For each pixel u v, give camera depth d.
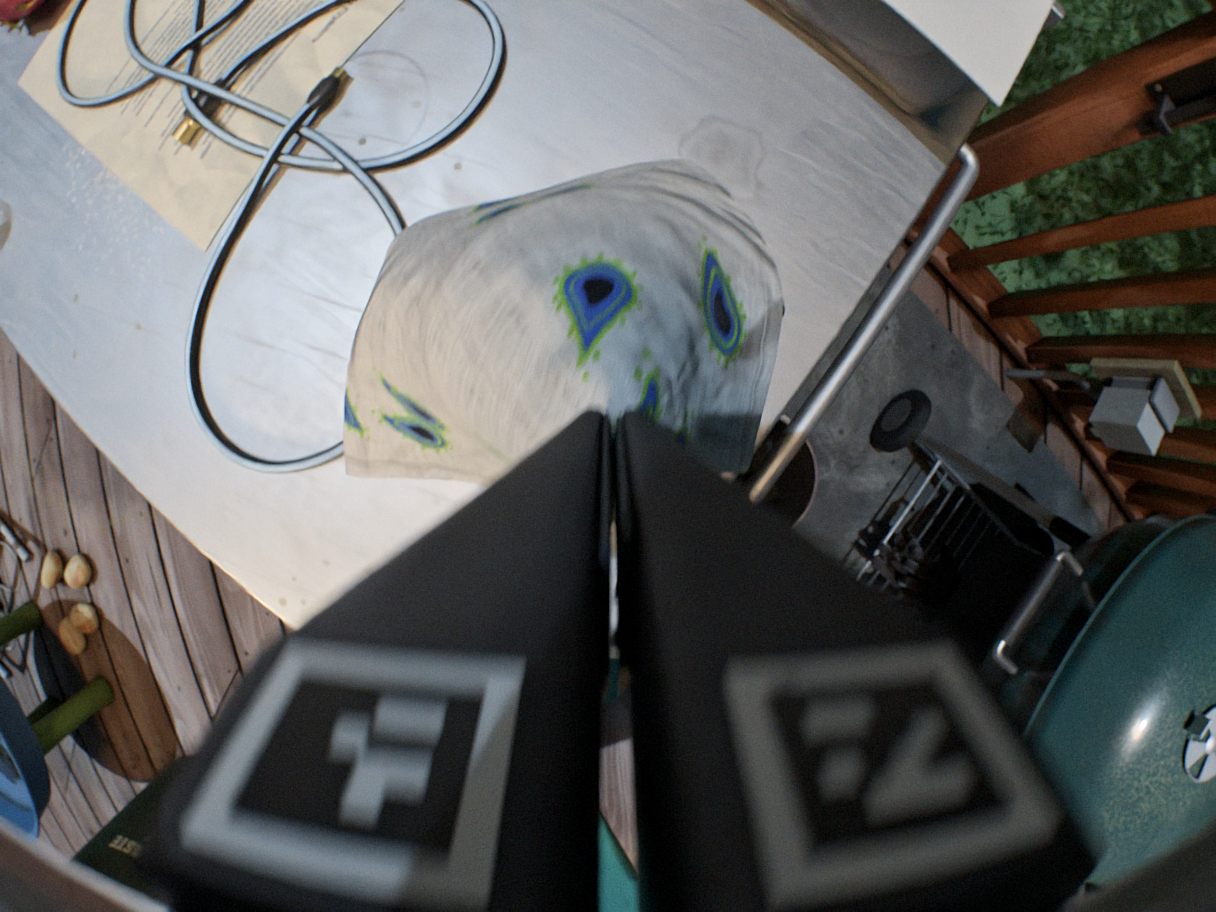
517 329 0.140
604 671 0.069
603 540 0.063
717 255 0.174
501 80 0.269
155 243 0.262
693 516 0.065
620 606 0.066
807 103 0.283
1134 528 0.540
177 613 1.155
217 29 0.239
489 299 0.149
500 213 0.186
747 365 0.181
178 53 0.233
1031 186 1.778
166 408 0.275
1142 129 0.412
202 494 0.283
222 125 0.255
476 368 0.151
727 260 0.176
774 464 0.382
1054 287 0.963
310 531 0.291
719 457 0.174
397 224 0.267
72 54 0.229
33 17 0.215
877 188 0.292
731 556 0.055
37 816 0.698
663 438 0.093
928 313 1.203
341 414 0.285
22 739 0.741
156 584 1.141
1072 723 0.447
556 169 0.278
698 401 0.153
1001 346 1.235
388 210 0.265
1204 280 0.544
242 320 0.274
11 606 1.102
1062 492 1.299
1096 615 0.478
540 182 0.279
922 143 0.290
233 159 0.259
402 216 0.275
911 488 1.252
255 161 0.261
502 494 0.070
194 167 0.257
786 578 0.051
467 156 0.274
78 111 0.238
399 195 0.273
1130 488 1.229
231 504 0.286
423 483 0.293
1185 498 1.033
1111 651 0.444
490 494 0.070
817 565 0.053
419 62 0.264
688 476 0.077
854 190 0.291
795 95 0.282
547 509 0.066
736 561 0.055
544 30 0.267
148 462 0.278
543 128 0.275
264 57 0.252
